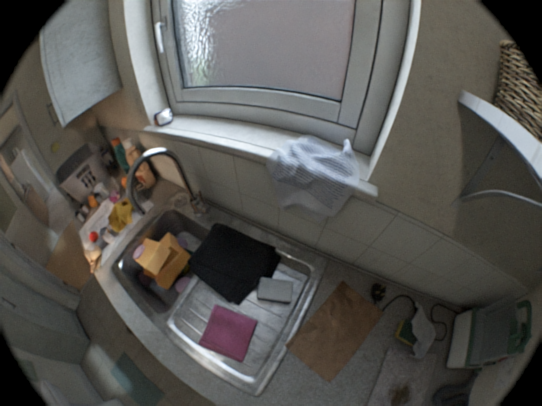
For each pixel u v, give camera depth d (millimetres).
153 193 786
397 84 224
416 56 125
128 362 814
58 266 1201
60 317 613
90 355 700
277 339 427
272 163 380
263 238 635
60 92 191
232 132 458
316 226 518
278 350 403
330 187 350
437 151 206
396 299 476
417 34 97
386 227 381
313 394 313
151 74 431
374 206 360
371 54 222
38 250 992
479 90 87
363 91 293
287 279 547
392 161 273
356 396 290
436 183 243
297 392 320
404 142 236
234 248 578
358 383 318
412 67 142
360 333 421
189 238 822
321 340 419
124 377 701
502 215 157
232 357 384
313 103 373
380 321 437
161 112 491
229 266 540
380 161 288
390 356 350
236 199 630
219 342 409
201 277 514
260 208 596
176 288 654
